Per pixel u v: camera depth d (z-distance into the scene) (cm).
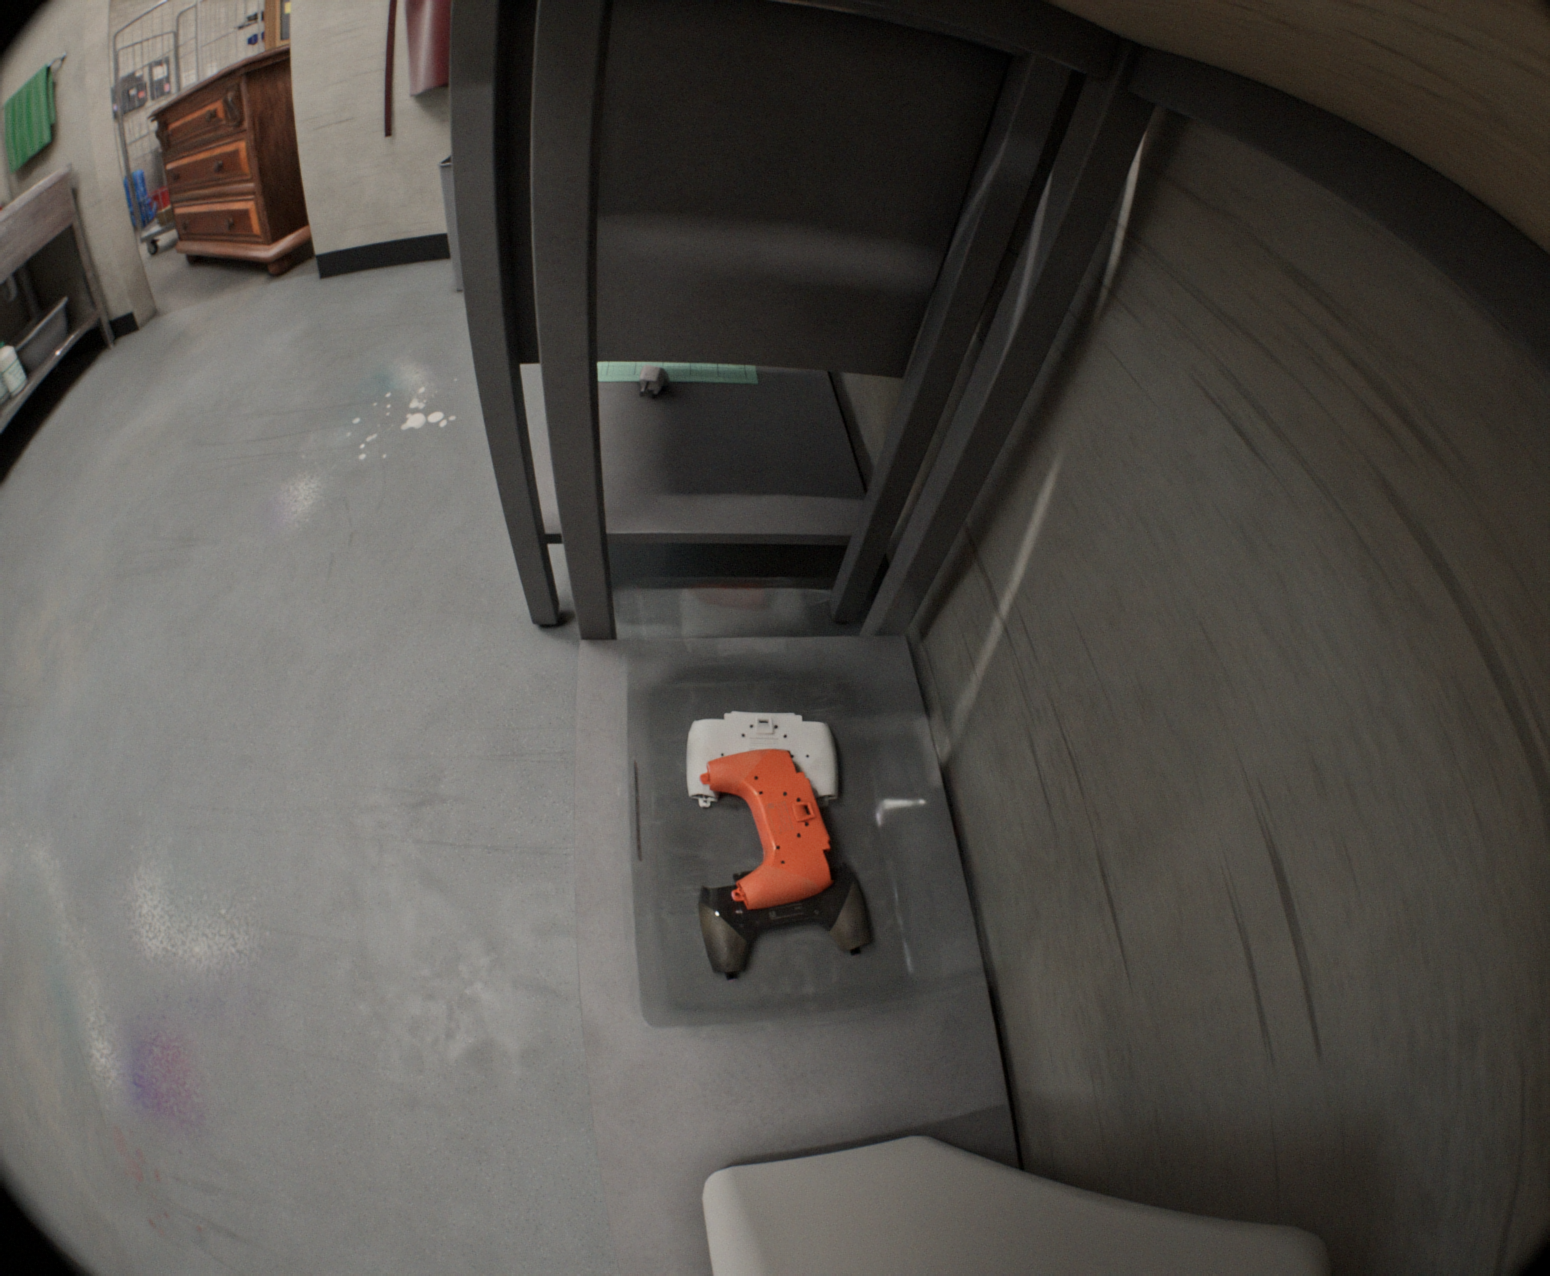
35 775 46.4
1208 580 35.5
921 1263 17.2
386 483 100.8
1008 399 49.8
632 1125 41.6
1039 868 54.5
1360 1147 14.6
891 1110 45.9
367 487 99.5
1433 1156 9.4
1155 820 39.7
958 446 55.0
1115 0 15.7
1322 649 26.4
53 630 62.0
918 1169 32.0
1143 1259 11.8
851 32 34.6
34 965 28.5
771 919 53.8
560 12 20.6
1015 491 59.7
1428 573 19.2
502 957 61.8
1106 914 43.9
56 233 61.0
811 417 103.1
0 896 29.8
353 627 82.7
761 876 53.5
